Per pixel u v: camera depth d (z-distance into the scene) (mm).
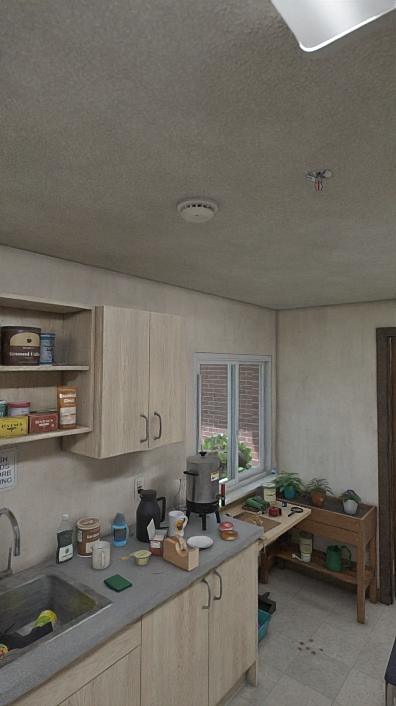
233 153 979
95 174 1092
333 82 731
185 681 1780
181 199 1253
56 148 961
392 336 3101
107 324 1796
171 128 877
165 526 2279
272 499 3116
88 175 1098
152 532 2002
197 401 2801
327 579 3328
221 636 1999
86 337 1821
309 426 3484
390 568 3047
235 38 634
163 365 2074
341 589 3232
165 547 1890
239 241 1675
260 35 628
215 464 2283
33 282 1858
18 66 697
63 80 731
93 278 2123
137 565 1835
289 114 825
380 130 879
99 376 1780
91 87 749
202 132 891
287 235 1594
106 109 813
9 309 1747
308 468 3475
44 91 760
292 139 917
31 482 1829
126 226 1502
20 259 1811
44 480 1879
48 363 1784
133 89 753
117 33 626
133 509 2307
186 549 1869
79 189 1186
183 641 1776
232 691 2174
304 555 3152
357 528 2843
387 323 3108
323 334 3435
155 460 2455
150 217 1408
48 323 1891
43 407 1862
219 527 2240
